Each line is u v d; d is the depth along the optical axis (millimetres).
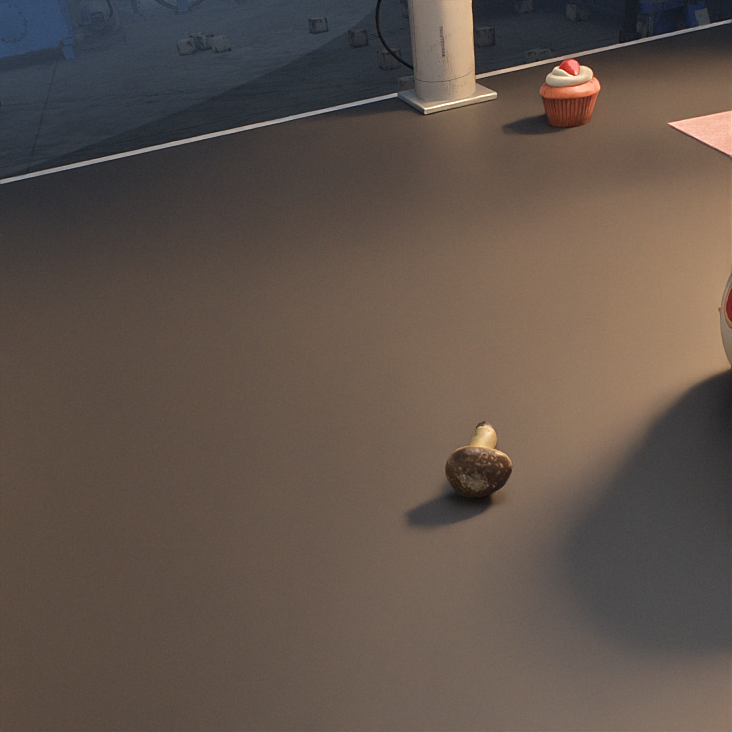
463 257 717
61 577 444
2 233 929
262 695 364
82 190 1026
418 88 1141
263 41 6371
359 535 441
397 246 756
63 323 710
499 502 449
